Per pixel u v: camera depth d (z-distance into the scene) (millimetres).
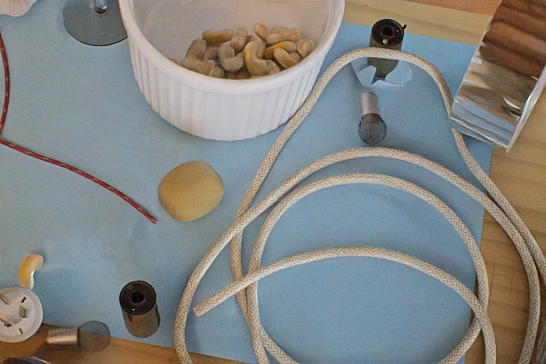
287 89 909
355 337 898
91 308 904
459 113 905
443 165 966
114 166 959
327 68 1006
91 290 911
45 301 906
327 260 926
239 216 933
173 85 902
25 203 943
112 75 998
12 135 970
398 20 1031
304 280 918
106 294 910
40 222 936
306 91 957
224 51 952
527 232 933
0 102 984
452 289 917
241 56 951
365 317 906
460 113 904
